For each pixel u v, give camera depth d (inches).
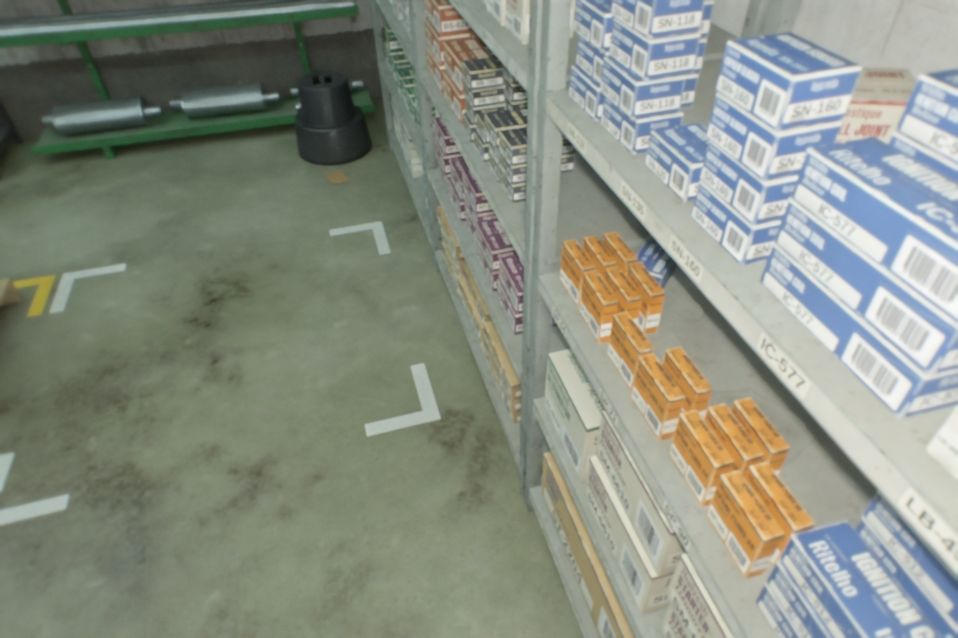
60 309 103.79
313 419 84.98
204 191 131.70
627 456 42.82
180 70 149.92
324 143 135.96
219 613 66.00
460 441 81.56
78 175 137.86
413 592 66.97
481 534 71.71
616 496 46.52
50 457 81.61
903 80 30.27
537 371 58.34
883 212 19.43
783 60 22.63
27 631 65.45
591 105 37.45
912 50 35.56
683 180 30.07
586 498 52.18
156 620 65.71
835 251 21.57
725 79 24.93
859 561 26.34
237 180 134.92
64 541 72.74
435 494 75.76
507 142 56.45
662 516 39.35
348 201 127.44
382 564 69.37
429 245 115.08
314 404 86.98
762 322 23.98
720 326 45.83
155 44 145.30
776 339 23.32
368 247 115.08
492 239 71.37
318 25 151.74
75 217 125.02
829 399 21.25
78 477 79.17
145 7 140.45
